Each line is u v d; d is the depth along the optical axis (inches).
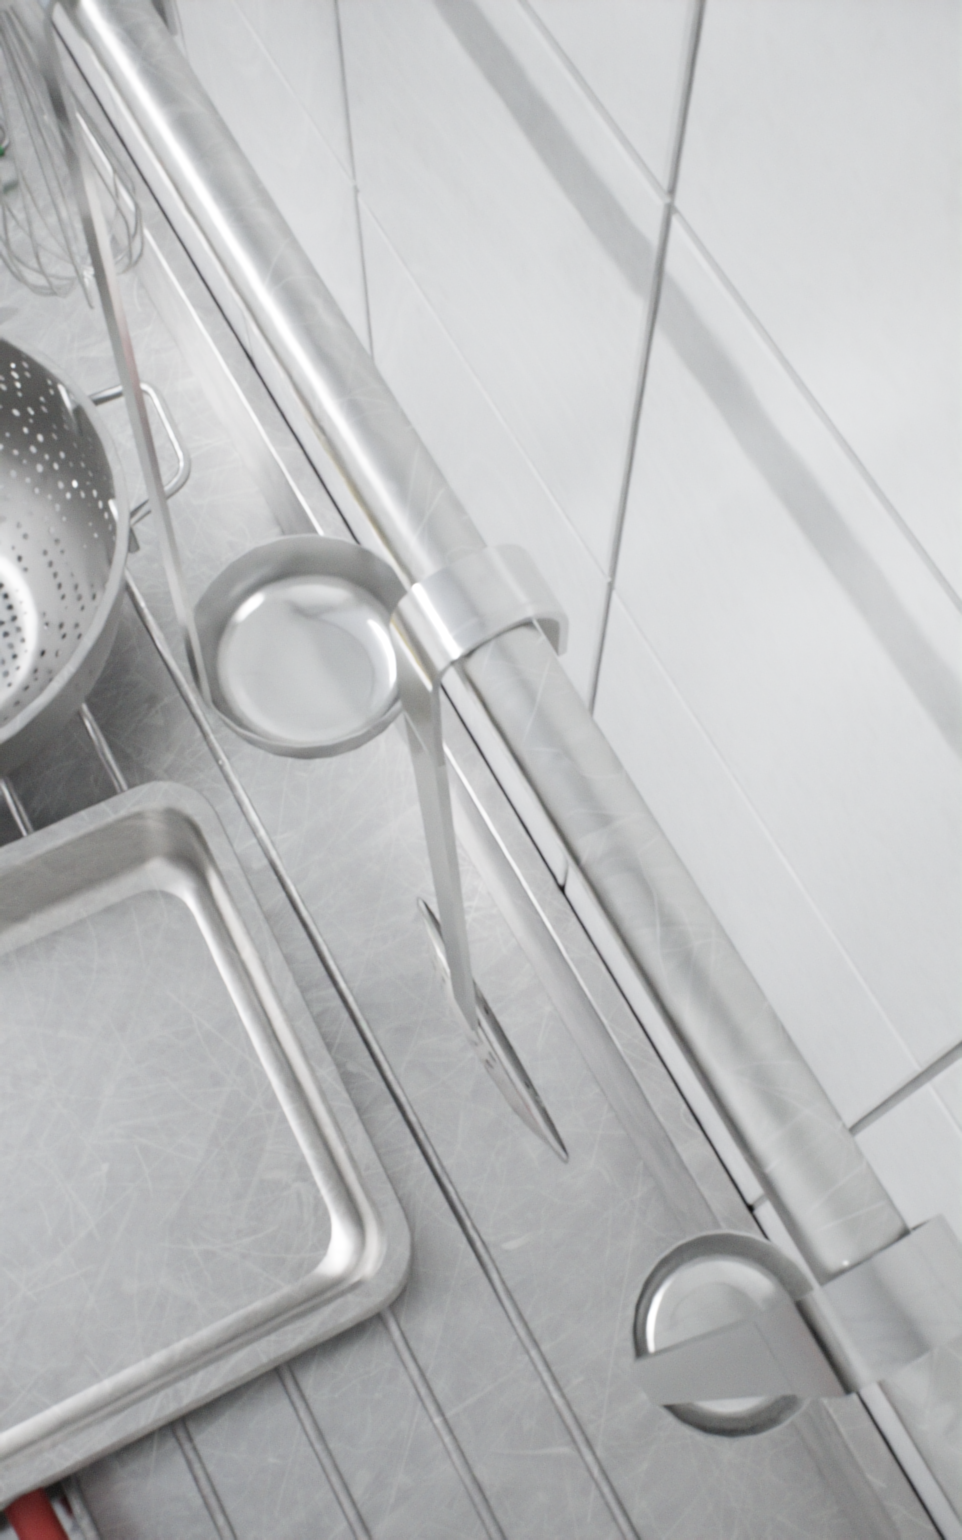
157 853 39.68
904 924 19.08
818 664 17.84
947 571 14.32
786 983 24.48
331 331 12.87
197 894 39.75
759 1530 36.30
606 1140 39.32
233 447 46.11
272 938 36.89
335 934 41.07
